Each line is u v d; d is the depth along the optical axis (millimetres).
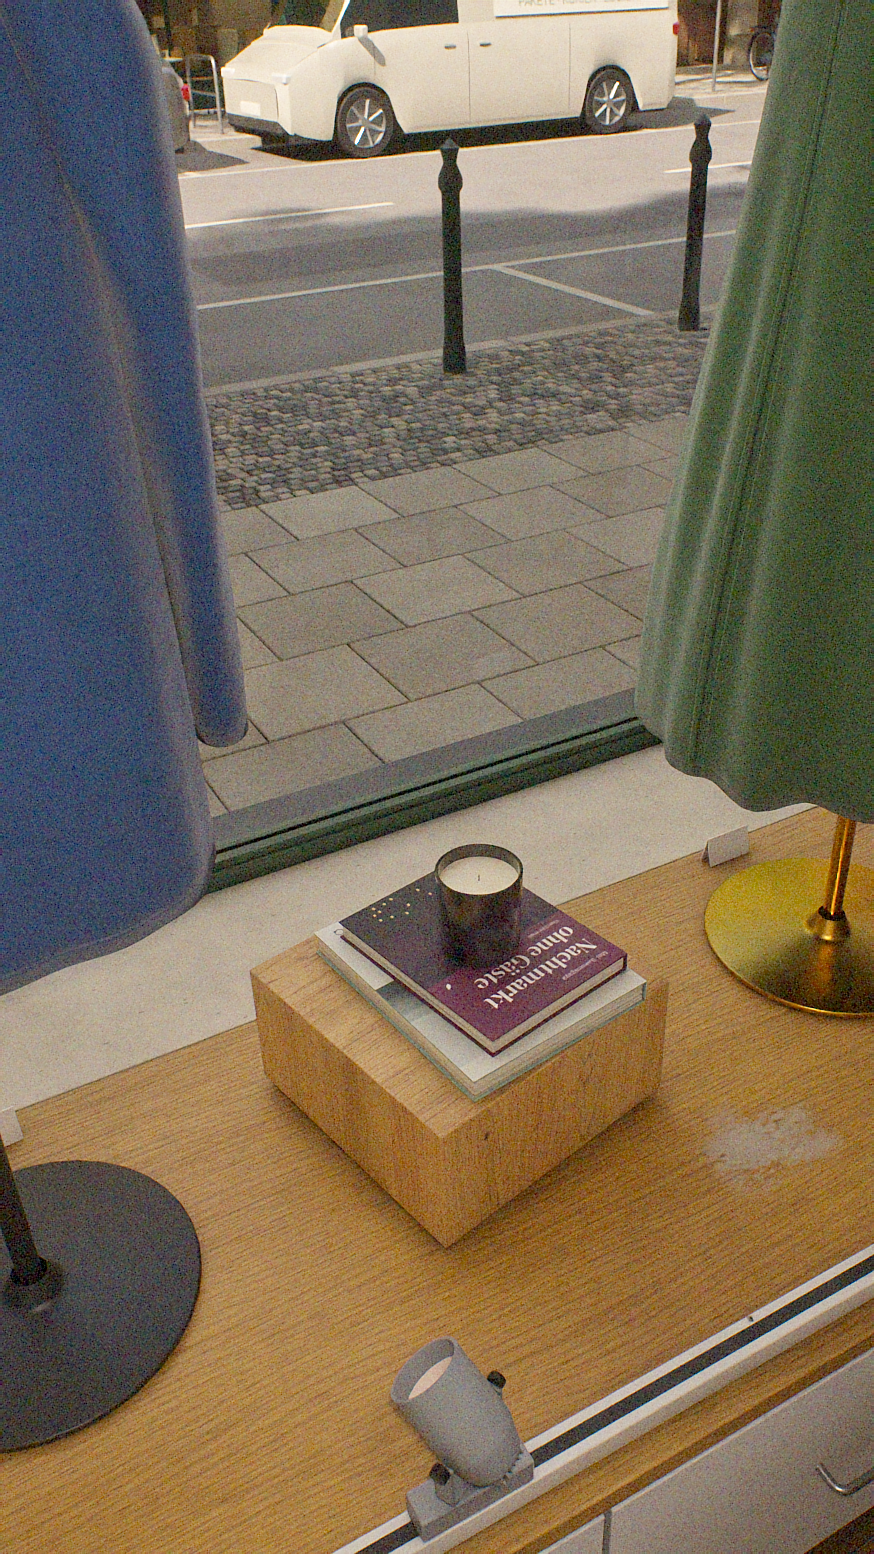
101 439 842
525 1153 1369
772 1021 1627
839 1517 1456
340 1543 1101
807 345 1188
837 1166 1429
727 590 1335
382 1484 1143
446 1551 1092
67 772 902
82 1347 1252
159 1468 1161
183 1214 1385
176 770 975
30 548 828
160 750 952
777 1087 1532
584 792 2091
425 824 2025
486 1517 1098
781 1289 1299
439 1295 1304
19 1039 1639
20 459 802
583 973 1364
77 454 827
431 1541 1072
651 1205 1391
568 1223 1374
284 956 1485
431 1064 1332
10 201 742
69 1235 1364
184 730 993
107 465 852
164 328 824
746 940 1744
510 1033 1305
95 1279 1317
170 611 962
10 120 727
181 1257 1339
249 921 1830
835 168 1126
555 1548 1128
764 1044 1593
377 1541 1072
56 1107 1538
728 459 1290
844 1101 1510
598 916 1817
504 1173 1356
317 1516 1121
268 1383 1228
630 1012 1400
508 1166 1355
